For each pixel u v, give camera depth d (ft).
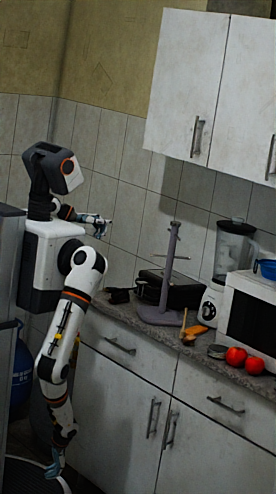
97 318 10.362
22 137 13.322
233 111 9.269
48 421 11.650
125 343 9.971
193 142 9.572
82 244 8.506
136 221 12.179
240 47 9.140
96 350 10.451
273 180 8.877
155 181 11.837
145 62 11.899
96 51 12.748
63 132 13.464
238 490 8.645
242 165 9.204
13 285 8.346
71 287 8.180
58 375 8.037
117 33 12.351
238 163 9.248
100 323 10.321
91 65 12.853
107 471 10.347
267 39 8.837
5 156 13.207
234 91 9.242
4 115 12.982
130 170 12.237
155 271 10.799
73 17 13.174
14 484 9.382
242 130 9.180
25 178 13.581
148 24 11.818
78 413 10.755
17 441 12.229
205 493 9.026
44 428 11.702
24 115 13.231
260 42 8.914
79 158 13.161
